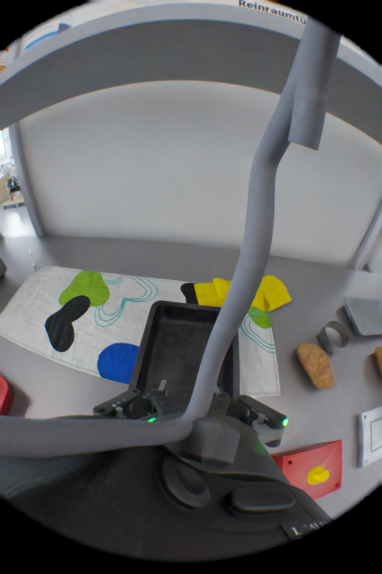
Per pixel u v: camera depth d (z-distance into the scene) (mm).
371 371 250
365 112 116
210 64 151
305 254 566
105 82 207
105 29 53
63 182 485
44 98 190
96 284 430
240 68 149
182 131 376
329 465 111
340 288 450
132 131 381
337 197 410
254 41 72
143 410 136
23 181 456
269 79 165
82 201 531
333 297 423
